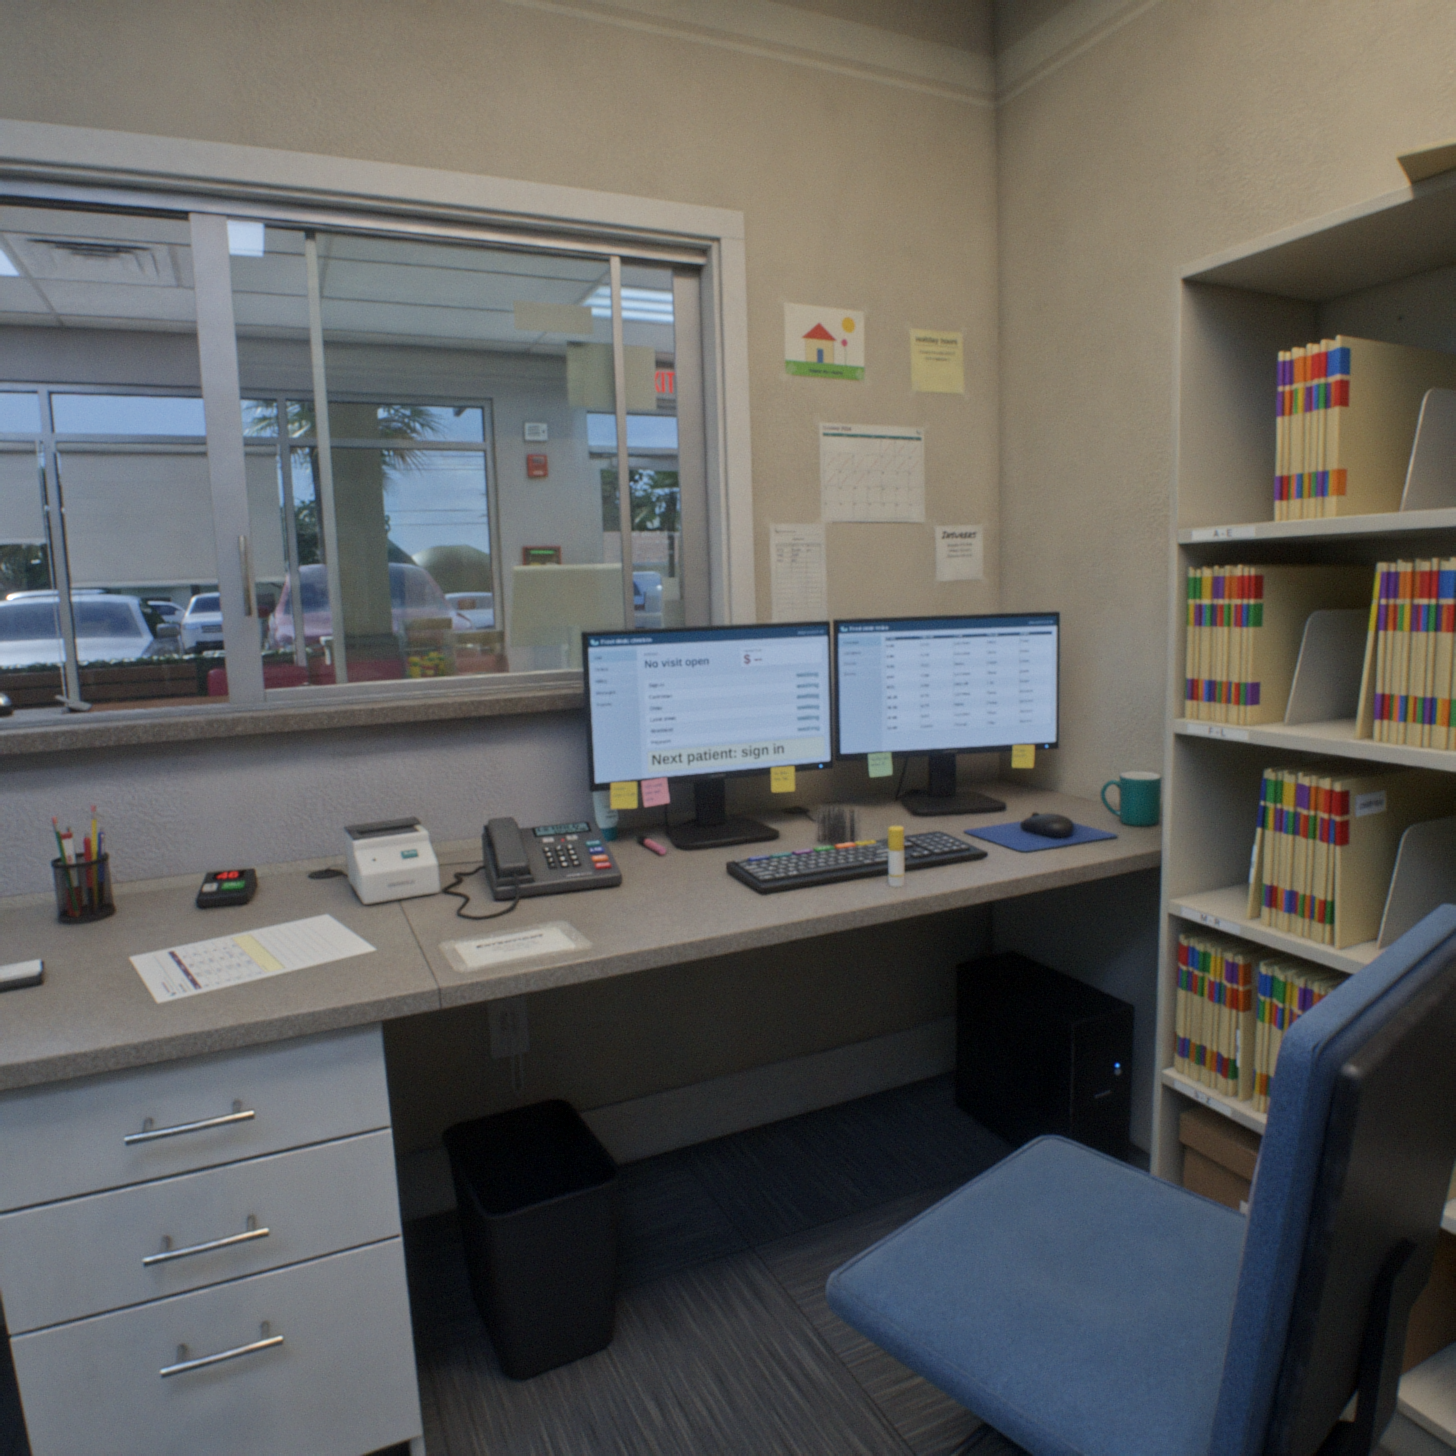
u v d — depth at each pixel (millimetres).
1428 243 1345
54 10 1525
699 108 1996
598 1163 1664
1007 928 2491
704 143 2009
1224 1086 1574
